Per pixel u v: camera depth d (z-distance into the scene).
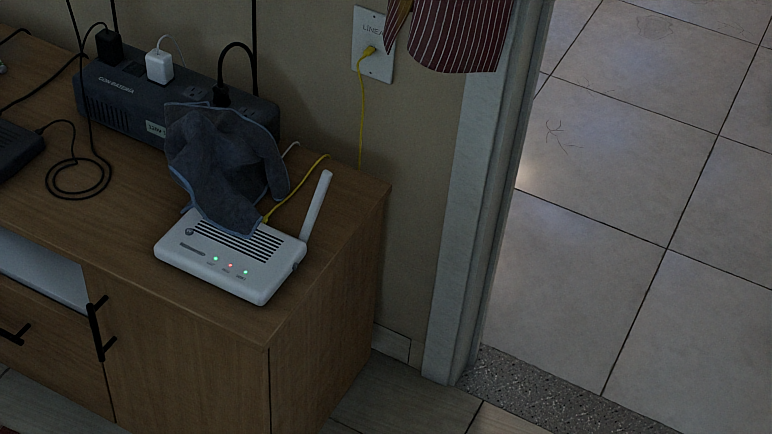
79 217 1.414
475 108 1.413
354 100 1.537
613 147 2.405
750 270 2.144
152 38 1.674
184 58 1.667
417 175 1.573
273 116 1.481
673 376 1.931
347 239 1.419
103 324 1.480
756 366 1.961
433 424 1.818
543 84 2.567
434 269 1.697
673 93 2.573
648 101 2.543
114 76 1.509
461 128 1.449
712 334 2.011
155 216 1.425
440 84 1.434
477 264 1.632
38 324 1.590
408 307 1.798
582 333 1.991
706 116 2.514
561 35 2.726
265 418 1.428
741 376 1.941
